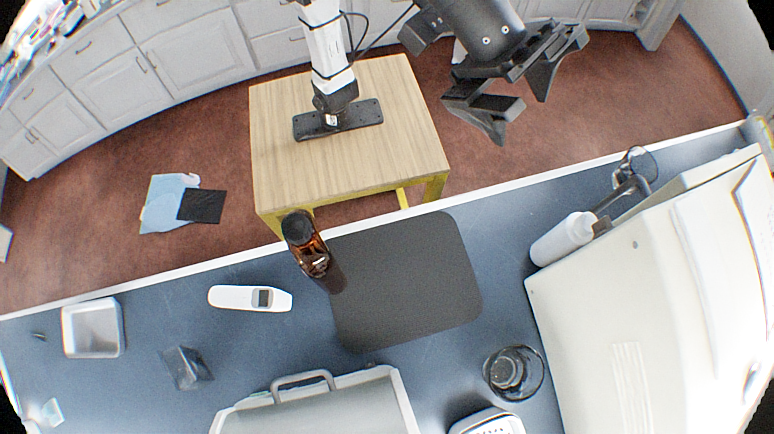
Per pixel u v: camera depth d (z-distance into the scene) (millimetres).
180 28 1255
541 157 1624
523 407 475
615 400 307
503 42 242
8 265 1374
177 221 1486
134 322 519
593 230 382
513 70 233
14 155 1223
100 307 522
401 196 1401
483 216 595
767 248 224
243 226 1499
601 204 449
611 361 313
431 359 510
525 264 563
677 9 1536
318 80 584
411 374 501
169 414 461
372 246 572
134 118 1717
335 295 543
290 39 1551
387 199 1543
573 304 393
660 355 233
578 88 1809
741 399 161
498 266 562
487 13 228
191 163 1625
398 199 1421
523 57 233
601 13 1792
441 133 1669
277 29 1488
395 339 518
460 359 509
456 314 531
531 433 457
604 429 326
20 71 941
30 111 1084
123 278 1398
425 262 562
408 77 801
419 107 767
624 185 389
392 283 550
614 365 310
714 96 1920
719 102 1900
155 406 463
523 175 1587
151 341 508
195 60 1467
